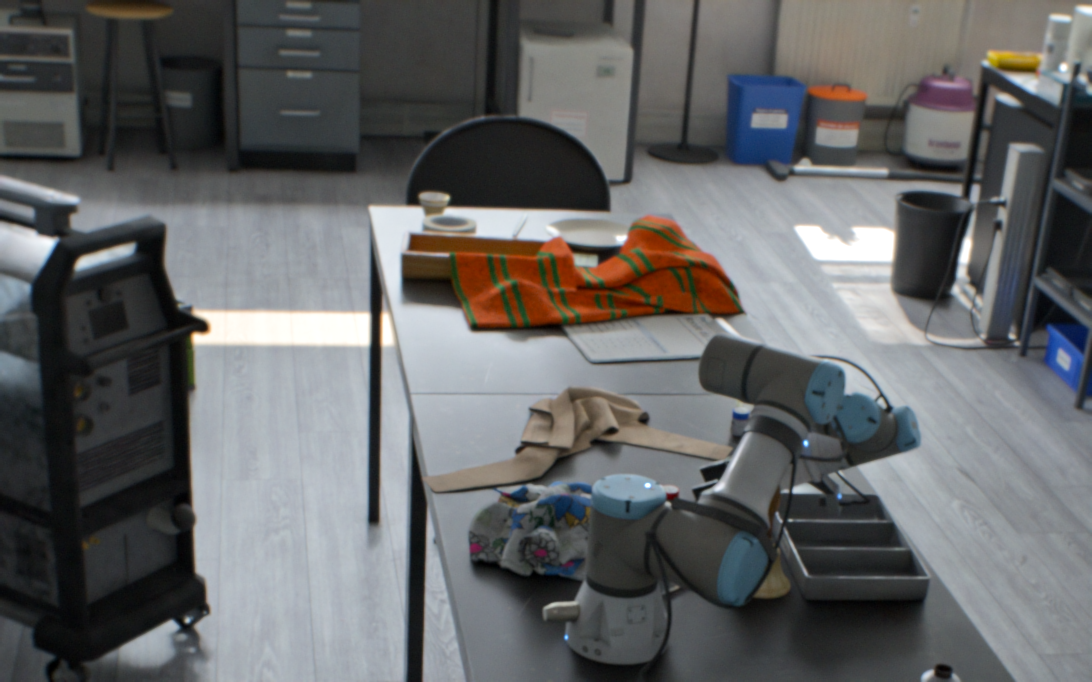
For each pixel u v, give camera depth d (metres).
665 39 7.566
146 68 7.235
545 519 2.419
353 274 5.803
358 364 5.080
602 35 6.999
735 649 2.219
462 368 3.020
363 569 3.954
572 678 2.125
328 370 5.020
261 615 3.733
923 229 5.907
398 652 3.639
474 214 3.858
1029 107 5.597
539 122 4.172
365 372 5.028
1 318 3.145
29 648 3.541
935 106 7.473
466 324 3.220
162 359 3.350
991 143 6.007
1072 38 5.566
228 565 3.922
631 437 2.800
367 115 7.441
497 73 7.503
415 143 7.410
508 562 2.350
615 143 6.948
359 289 5.673
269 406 4.752
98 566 3.372
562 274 3.395
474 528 2.411
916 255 5.959
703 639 2.236
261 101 6.681
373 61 7.387
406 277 3.421
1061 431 5.032
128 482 3.369
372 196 6.645
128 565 3.444
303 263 5.866
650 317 3.322
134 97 7.236
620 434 2.807
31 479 3.246
